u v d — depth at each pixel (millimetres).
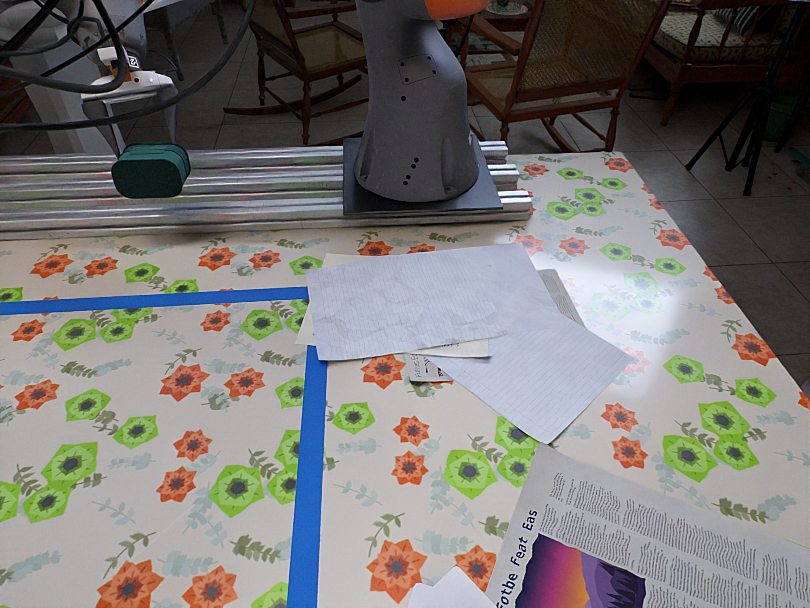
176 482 647
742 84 3376
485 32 2085
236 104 3079
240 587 564
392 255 962
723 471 667
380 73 913
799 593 566
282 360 786
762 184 2522
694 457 680
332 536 603
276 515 620
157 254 959
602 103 2241
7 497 631
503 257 963
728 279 2029
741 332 838
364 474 658
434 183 988
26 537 598
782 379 772
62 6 859
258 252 966
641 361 793
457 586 566
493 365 782
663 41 2902
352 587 565
